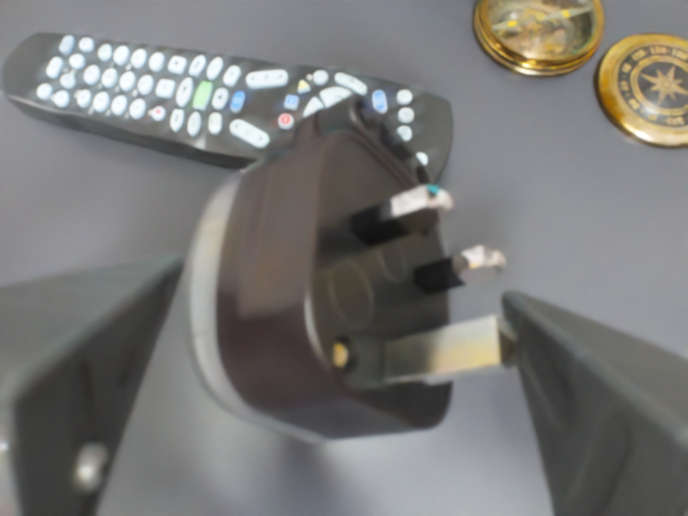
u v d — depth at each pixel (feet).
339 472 0.731
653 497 0.190
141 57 0.850
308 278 0.267
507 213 0.848
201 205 0.861
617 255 0.823
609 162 0.874
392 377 0.295
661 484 0.187
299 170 0.317
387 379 0.296
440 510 0.714
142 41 0.965
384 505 0.717
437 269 0.354
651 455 0.194
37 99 0.836
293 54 0.951
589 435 0.236
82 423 0.213
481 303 0.803
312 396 0.274
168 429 0.752
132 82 0.837
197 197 0.865
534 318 0.308
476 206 0.853
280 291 0.275
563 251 0.827
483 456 0.735
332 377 0.260
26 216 0.859
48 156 0.893
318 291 0.272
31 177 0.881
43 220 0.857
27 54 0.864
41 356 0.175
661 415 0.194
